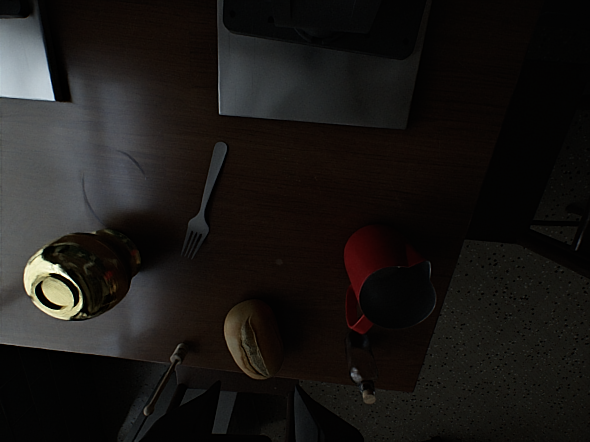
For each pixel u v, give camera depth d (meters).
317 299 0.408
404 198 0.351
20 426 1.114
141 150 0.348
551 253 0.578
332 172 0.345
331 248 0.379
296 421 0.186
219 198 0.364
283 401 1.516
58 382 1.281
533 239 0.626
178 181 0.359
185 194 0.364
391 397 1.467
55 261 0.300
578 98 0.559
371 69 0.294
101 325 0.444
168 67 0.315
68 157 0.355
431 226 0.362
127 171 0.358
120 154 0.351
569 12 0.792
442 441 1.516
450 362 1.370
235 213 0.369
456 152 0.330
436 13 0.285
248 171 0.350
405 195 0.350
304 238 0.376
